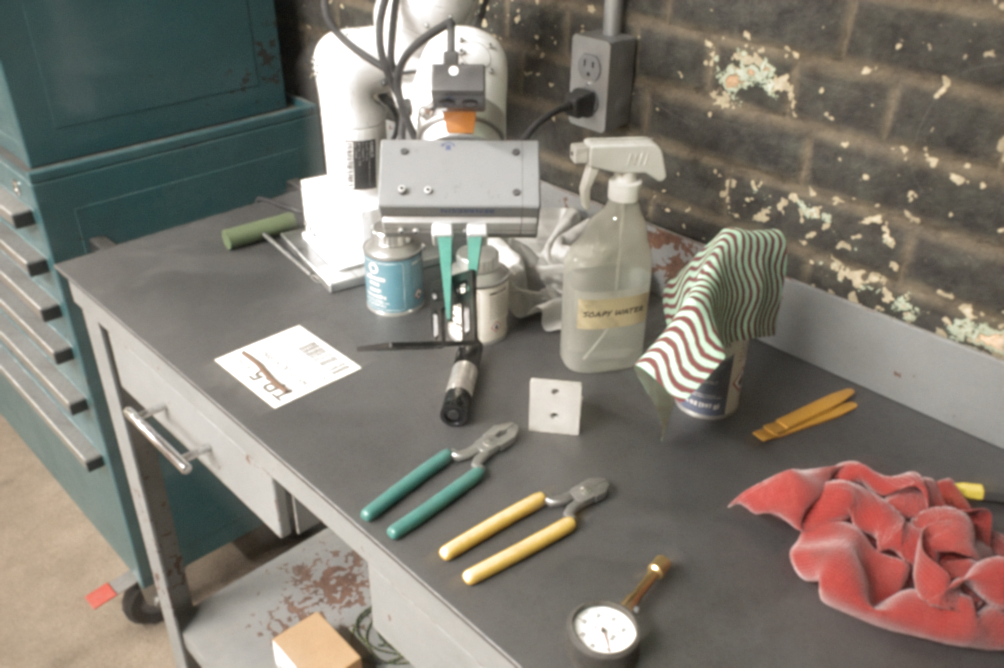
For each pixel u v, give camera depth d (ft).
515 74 4.074
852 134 3.041
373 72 3.628
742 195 3.427
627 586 2.456
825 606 2.407
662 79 3.507
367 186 3.851
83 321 4.686
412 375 3.301
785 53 3.113
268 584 5.398
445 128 2.500
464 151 2.490
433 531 2.627
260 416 3.087
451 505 2.720
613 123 3.615
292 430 3.023
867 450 2.956
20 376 5.861
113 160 4.472
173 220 4.806
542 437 2.999
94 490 5.671
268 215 4.470
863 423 3.078
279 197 4.657
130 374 3.905
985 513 2.518
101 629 6.025
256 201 4.669
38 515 6.929
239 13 4.796
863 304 3.227
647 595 2.431
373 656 4.959
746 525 2.658
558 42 3.814
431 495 2.757
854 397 3.204
